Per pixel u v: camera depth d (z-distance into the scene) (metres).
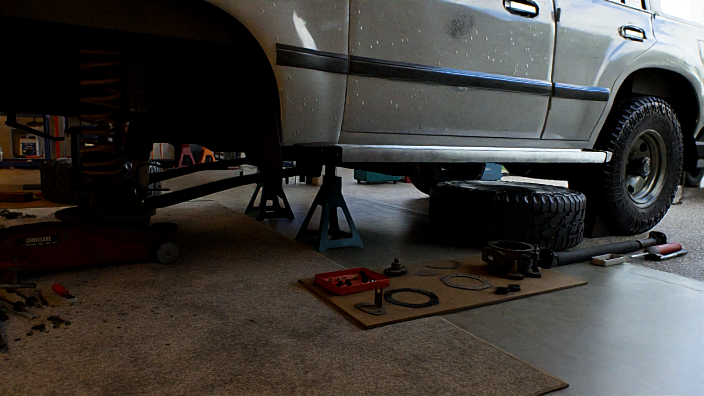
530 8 2.144
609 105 2.470
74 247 1.724
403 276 1.799
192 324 1.316
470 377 1.074
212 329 1.288
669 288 1.811
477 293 1.631
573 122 2.414
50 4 1.419
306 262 1.992
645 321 1.463
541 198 2.255
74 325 1.284
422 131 1.957
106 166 1.782
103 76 1.712
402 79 1.827
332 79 1.683
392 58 1.796
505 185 2.875
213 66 1.814
